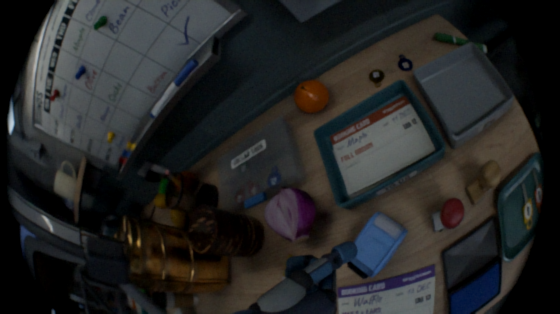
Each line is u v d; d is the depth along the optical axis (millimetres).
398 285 205
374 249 215
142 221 320
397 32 319
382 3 271
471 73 199
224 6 248
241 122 501
